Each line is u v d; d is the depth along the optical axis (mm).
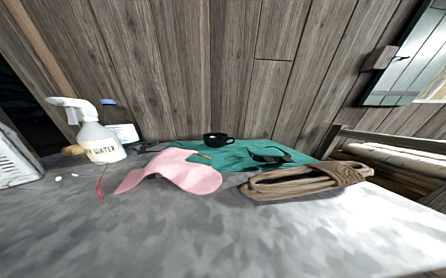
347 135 502
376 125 638
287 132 593
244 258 106
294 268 99
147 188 202
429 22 374
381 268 99
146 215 149
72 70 373
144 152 344
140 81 407
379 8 377
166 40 359
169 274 95
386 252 111
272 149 417
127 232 128
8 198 177
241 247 114
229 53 395
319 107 540
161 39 357
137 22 332
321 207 163
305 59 429
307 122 576
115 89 413
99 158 279
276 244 117
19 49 322
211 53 389
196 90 443
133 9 319
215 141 381
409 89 493
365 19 388
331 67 455
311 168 221
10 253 109
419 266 101
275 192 176
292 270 98
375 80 466
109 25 329
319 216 149
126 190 192
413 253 110
